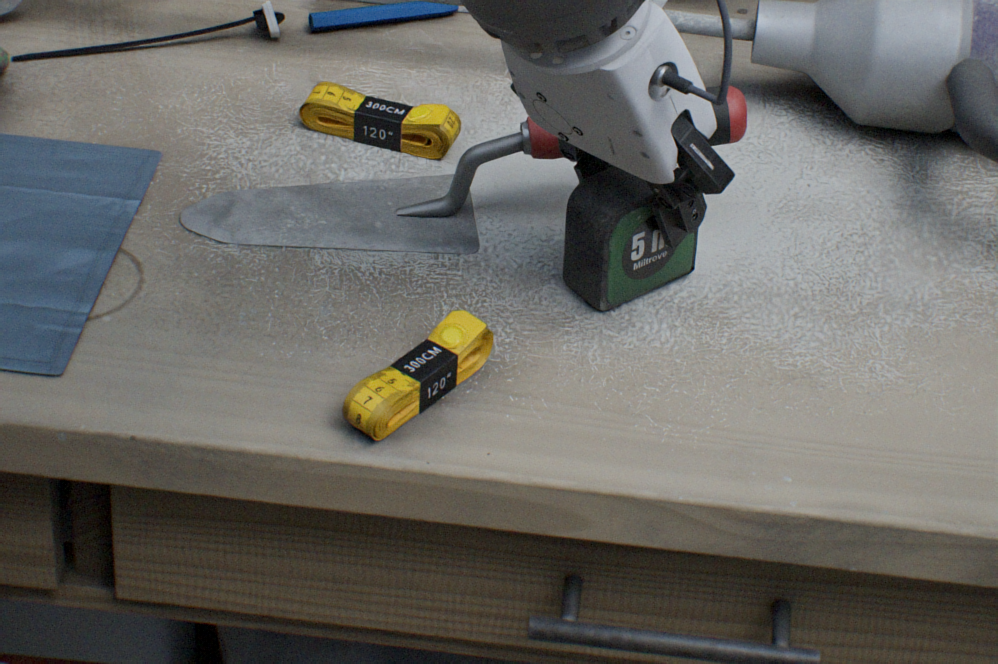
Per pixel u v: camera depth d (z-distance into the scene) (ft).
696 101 3.717
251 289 4.032
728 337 4.006
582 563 3.871
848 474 3.713
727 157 4.503
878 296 4.141
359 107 4.437
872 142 4.587
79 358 3.835
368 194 4.302
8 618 4.855
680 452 3.732
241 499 3.730
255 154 4.398
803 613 3.882
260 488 3.711
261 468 3.688
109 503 3.985
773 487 3.673
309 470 3.680
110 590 4.057
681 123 3.721
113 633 4.852
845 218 4.346
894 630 3.883
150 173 4.313
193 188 4.289
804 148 4.550
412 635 4.039
